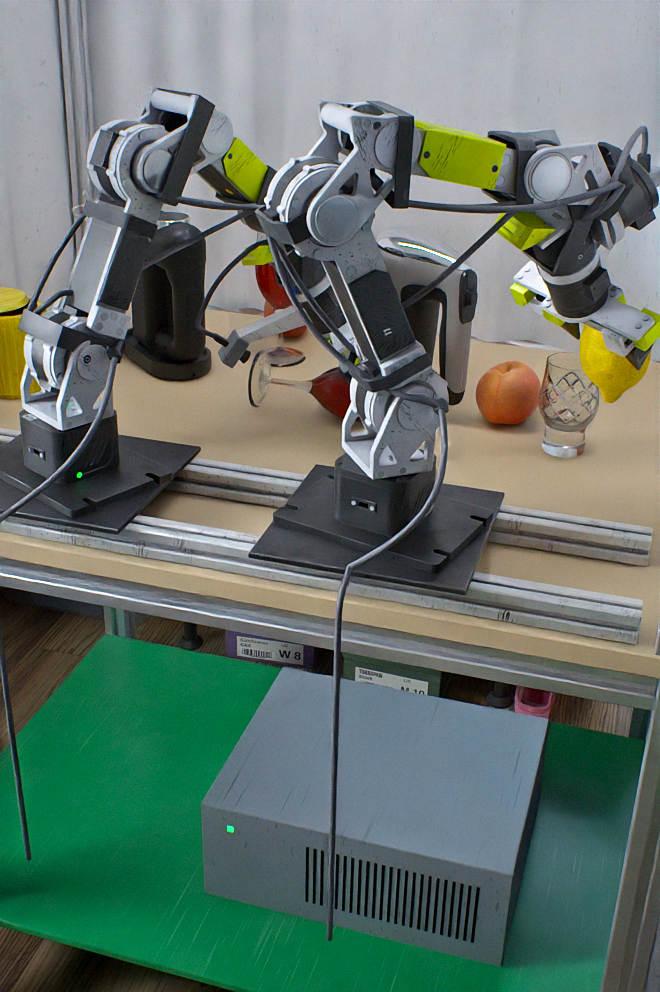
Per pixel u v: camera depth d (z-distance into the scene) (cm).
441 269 137.8
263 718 166.6
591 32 152.4
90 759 181.9
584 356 121.2
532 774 156.9
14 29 162.2
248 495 124.8
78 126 174.8
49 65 170.3
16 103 166.0
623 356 112.3
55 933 150.9
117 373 158.9
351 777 155.7
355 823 147.9
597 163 101.3
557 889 159.6
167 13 167.2
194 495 126.8
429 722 166.5
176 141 113.2
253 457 135.7
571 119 158.3
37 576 120.3
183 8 166.7
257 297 184.6
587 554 116.0
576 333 122.9
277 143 170.8
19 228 172.3
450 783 155.0
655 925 115.1
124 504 116.6
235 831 150.9
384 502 108.7
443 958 148.6
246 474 124.7
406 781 155.2
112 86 174.3
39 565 118.6
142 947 149.2
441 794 153.0
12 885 158.1
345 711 168.4
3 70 161.2
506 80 157.3
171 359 158.1
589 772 181.5
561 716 231.9
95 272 115.4
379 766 157.8
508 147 102.3
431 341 147.4
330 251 97.4
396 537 101.2
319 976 145.7
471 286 137.6
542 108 159.3
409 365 103.6
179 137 113.3
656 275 163.6
